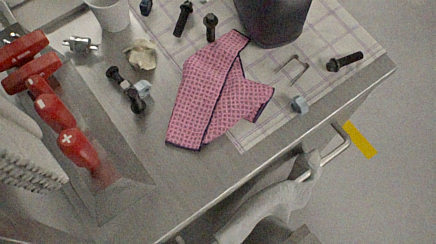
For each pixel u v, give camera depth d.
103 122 0.722
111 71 0.738
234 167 0.703
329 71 0.753
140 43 0.764
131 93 0.671
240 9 0.754
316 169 0.813
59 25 0.795
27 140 0.363
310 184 0.818
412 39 1.780
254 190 0.953
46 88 0.521
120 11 0.736
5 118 0.346
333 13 0.804
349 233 1.507
